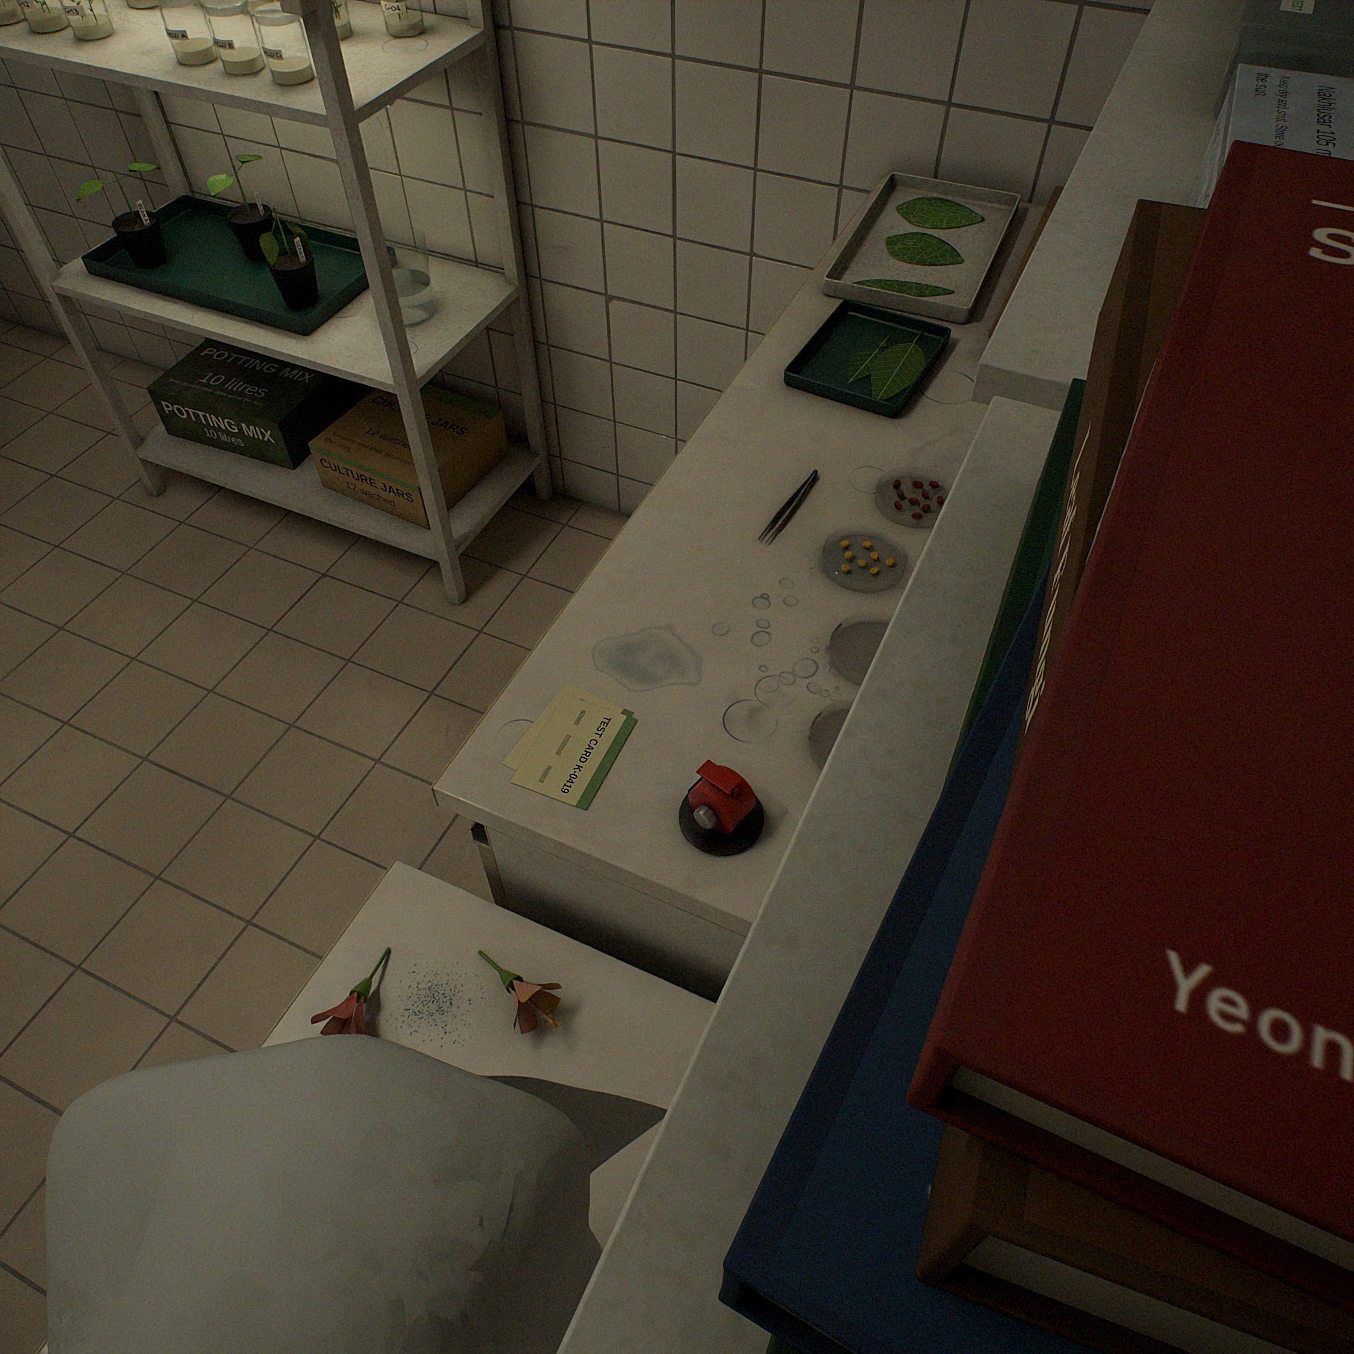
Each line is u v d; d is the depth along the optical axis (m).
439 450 2.212
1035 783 0.106
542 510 2.477
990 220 1.528
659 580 1.055
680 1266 0.166
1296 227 0.180
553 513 2.470
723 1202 0.172
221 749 2.030
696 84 1.663
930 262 1.448
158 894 1.828
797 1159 0.124
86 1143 0.451
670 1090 0.846
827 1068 0.131
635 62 1.681
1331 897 0.098
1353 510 0.133
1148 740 0.110
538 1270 0.403
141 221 2.081
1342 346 0.156
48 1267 0.451
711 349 2.017
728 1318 0.162
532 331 2.183
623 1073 0.855
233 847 1.888
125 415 2.355
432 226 2.101
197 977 1.728
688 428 2.186
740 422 1.223
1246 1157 0.083
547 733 0.930
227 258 2.142
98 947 1.764
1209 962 0.094
